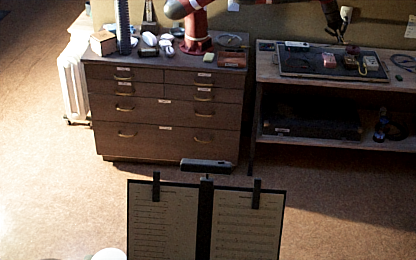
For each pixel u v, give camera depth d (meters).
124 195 2.789
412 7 2.769
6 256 2.379
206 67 2.525
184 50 2.647
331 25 2.316
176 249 1.411
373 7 2.781
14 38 4.348
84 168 2.960
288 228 2.653
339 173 3.063
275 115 2.887
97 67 2.560
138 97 2.665
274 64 2.674
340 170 3.088
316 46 2.895
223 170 1.225
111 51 2.585
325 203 2.831
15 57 4.059
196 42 2.616
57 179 2.864
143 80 2.597
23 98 3.554
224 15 2.854
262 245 1.401
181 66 2.525
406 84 2.577
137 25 2.904
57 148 3.102
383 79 2.548
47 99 3.562
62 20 4.724
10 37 4.360
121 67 2.552
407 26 2.838
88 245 2.472
